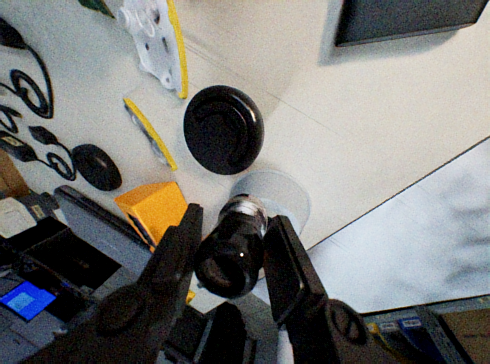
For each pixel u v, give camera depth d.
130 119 0.214
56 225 2.456
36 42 0.201
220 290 0.063
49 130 0.295
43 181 0.436
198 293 0.478
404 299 0.339
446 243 0.250
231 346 1.106
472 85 0.102
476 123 0.110
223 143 0.161
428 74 0.106
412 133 0.124
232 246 0.057
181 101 0.176
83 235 0.472
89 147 0.261
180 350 2.219
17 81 0.249
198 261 0.060
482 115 0.107
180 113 0.184
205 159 0.180
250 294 1.925
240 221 0.078
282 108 0.145
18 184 0.499
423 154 0.128
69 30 0.177
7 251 1.932
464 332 0.842
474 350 0.788
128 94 0.195
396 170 0.140
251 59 0.134
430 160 0.128
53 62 0.208
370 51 0.109
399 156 0.134
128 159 0.260
